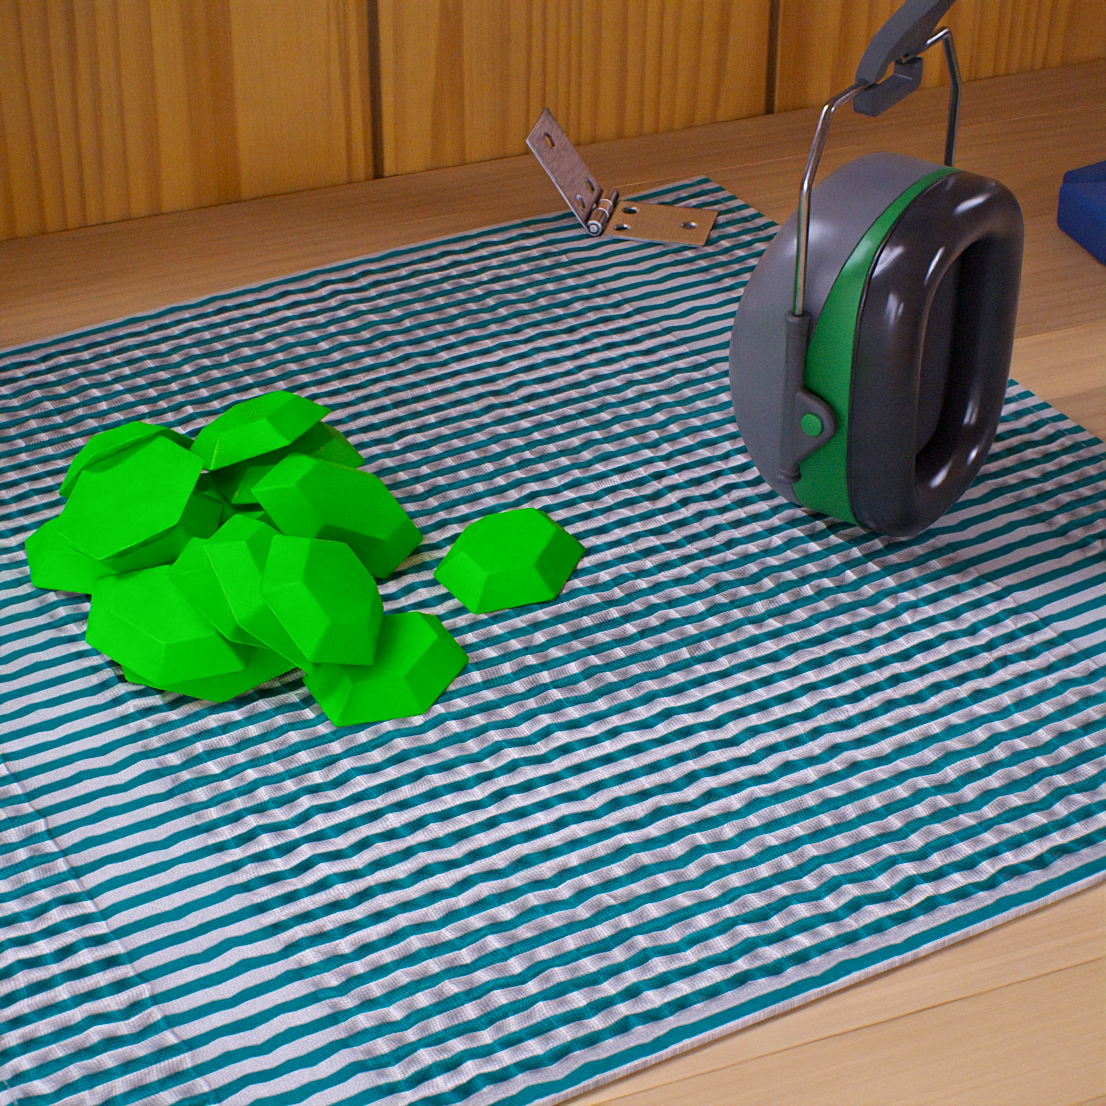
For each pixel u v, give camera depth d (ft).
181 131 3.246
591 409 2.866
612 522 2.674
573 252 3.184
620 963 2.120
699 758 2.347
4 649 2.483
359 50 3.281
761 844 2.247
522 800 2.296
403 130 3.361
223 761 2.340
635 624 2.522
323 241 3.224
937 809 2.287
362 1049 2.037
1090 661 2.474
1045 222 3.276
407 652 2.434
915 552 2.630
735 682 2.443
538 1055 2.032
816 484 2.585
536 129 3.199
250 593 2.387
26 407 2.865
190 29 3.182
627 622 2.525
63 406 2.867
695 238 3.205
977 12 3.602
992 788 2.312
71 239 3.226
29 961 2.119
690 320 3.039
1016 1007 2.091
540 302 3.075
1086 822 2.273
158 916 2.166
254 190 3.325
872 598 2.561
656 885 2.201
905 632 2.513
